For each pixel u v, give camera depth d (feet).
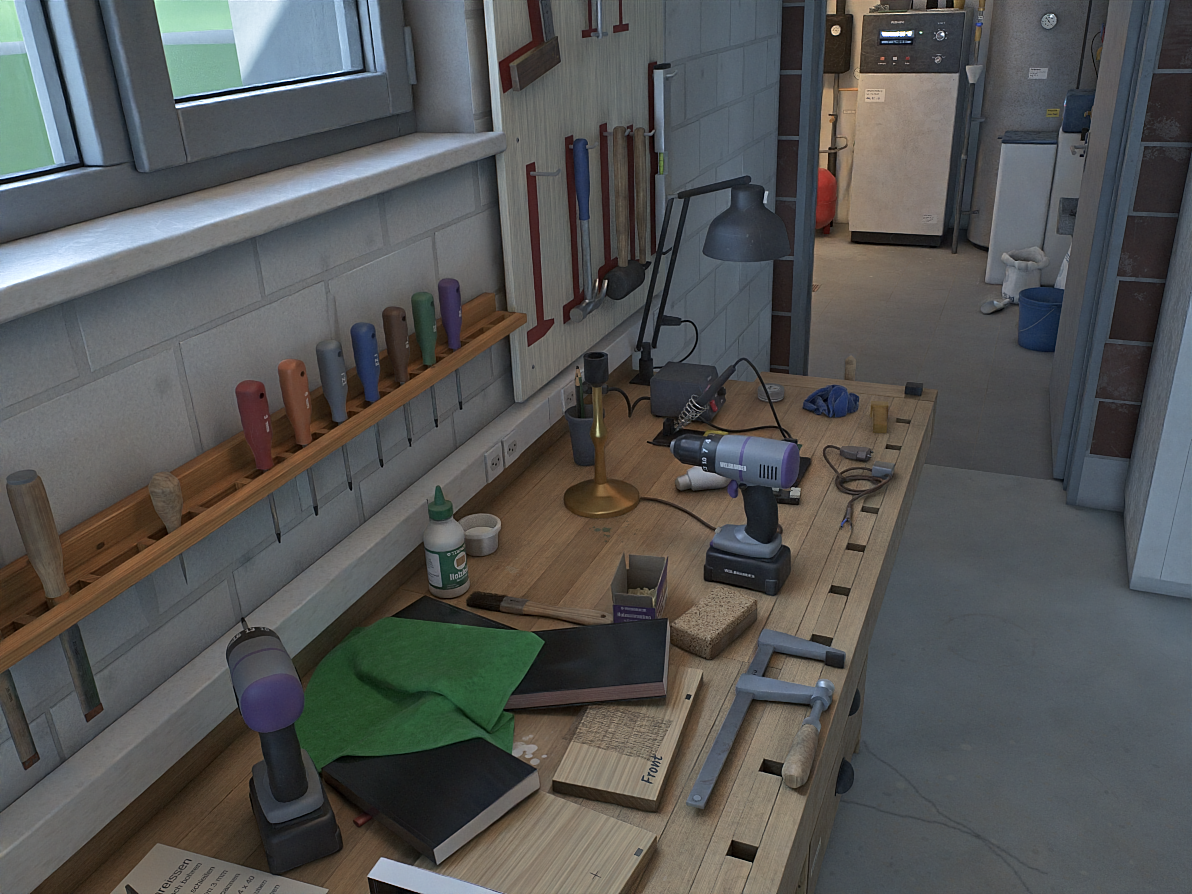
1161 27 9.389
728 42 9.038
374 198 4.553
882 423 6.446
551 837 3.458
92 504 3.355
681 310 8.814
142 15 3.610
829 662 4.328
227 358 3.838
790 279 11.695
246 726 4.116
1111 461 11.121
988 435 13.249
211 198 3.909
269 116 4.261
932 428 7.076
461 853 3.411
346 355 4.516
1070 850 7.057
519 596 4.924
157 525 3.483
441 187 5.048
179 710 3.615
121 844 3.579
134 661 3.612
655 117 7.178
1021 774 7.731
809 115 10.913
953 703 8.500
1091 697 8.500
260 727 3.239
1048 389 14.575
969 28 21.058
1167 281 10.077
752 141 10.212
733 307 10.359
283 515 4.260
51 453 3.186
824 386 7.227
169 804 3.753
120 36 3.540
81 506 3.316
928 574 10.303
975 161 21.512
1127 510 10.644
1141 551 9.534
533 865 3.352
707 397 6.252
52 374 3.152
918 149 21.183
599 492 5.690
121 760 3.397
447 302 4.905
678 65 7.941
